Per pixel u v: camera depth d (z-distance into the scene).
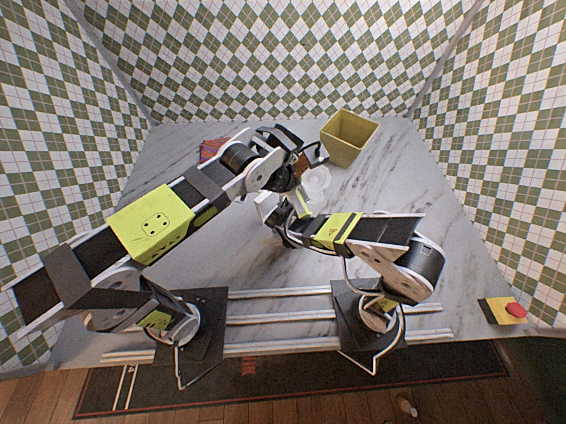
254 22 0.710
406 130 1.036
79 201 0.646
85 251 0.207
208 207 0.246
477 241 0.724
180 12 0.676
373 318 0.464
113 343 0.561
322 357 1.239
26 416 1.100
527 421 1.102
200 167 0.275
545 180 0.546
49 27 0.582
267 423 1.091
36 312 0.175
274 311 0.604
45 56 0.568
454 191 0.831
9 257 0.474
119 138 0.822
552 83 0.524
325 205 0.798
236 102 0.970
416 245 0.264
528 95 0.575
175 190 0.254
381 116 1.089
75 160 0.639
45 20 0.572
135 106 0.925
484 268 0.674
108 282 0.195
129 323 0.274
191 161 0.915
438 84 0.887
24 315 0.173
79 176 0.649
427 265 0.245
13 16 0.501
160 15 0.680
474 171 0.743
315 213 0.779
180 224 0.225
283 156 0.312
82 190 0.657
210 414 1.108
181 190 0.255
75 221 0.630
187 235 0.247
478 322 0.593
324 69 0.862
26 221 0.509
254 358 1.234
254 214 0.775
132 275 0.215
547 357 1.097
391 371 1.206
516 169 0.612
